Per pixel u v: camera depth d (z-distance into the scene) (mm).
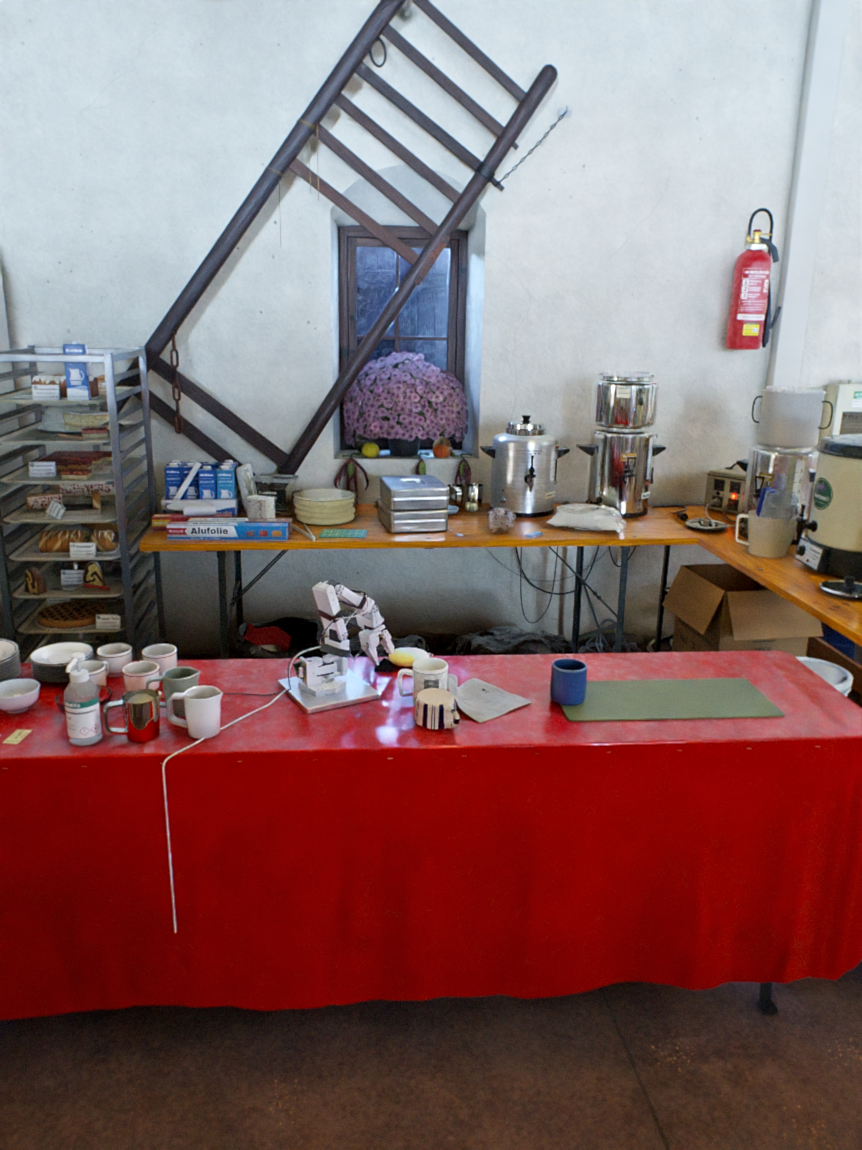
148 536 3431
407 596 4371
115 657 2143
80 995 1943
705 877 1974
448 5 3664
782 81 3891
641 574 4474
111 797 1817
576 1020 2124
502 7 3686
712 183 3973
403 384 4043
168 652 2217
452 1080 1952
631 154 3902
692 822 1941
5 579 3229
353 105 3562
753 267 3916
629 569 4459
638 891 1993
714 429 4303
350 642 3974
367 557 4291
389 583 4342
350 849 1890
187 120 3679
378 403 4021
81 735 1814
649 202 3969
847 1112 1890
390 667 2232
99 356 3047
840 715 2028
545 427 3893
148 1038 2051
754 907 2017
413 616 4404
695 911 1992
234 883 1892
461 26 3689
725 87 3875
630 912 2008
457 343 4339
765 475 3561
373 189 3933
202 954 1937
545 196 3912
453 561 4342
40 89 3590
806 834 1972
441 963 1987
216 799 1839
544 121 3827
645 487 3888
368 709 2018
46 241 3744
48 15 3525
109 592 3339
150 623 3826
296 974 1940
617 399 3751
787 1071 1990
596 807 1918
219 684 2138
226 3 3578
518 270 3988
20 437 3251
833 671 3113
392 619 4396
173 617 4272
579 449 4257
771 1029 2107
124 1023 2093
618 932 2021
